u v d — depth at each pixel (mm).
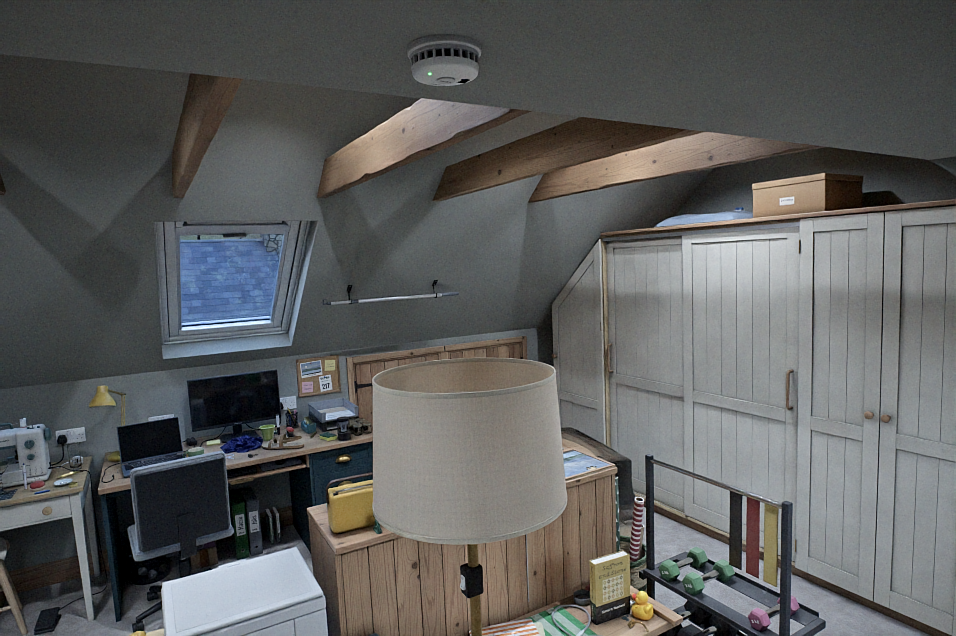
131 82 2156
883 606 2777
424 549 2002
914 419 2561
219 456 2921
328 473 3531
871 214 2637
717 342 3464
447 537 959
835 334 2833
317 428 3862
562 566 2325
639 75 1117
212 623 1622
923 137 1864
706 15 844
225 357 3772
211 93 1171
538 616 2164
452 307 4307
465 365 1297
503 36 895
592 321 4381
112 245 2725
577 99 1270
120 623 2983
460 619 2094
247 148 2574
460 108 1617
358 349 4286
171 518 2802
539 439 1005
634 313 4072
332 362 4184
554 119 3127
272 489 4030
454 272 3950
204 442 3642
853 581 2844
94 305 2986
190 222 2939
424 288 3973
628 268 4084
